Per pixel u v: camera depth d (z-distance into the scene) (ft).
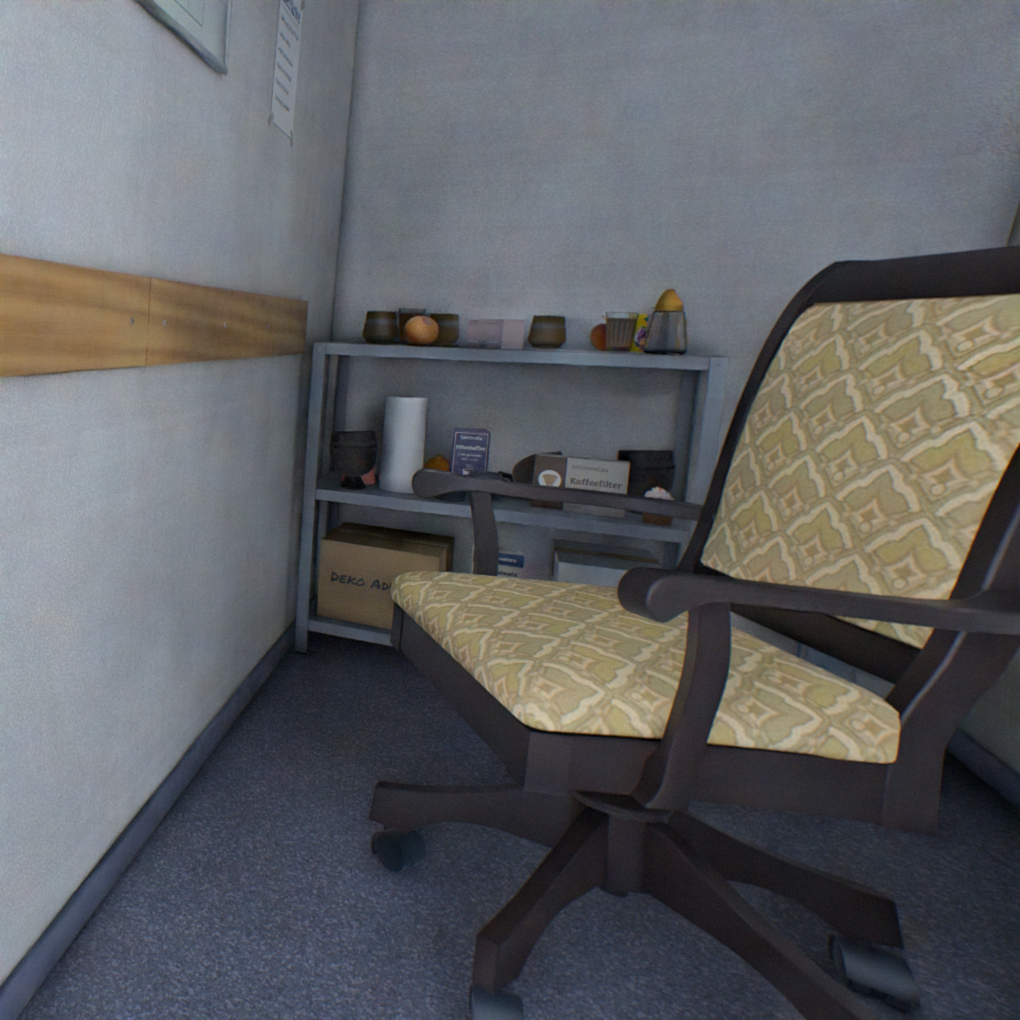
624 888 4.676
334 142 8.961
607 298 8.710
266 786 6.280
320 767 6.588
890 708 3.995
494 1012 4.128
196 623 6.284
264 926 4.861
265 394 7.484
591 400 8.829
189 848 5.515
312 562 9.839
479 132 9.043
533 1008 4.432
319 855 5.518
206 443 6.172
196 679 6.378
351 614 8.742
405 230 9.386
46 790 4.346
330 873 5.348
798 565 4.596
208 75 5.552
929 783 3.993
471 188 9.108
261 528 7.728
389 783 5.486
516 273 9.002
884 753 3.950
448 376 9.326
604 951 4.865
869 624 4.245
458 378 9.289
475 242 9.129
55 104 3.871
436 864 5.501
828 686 4.046
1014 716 7.034
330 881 5.274
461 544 9.408
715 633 3.645
